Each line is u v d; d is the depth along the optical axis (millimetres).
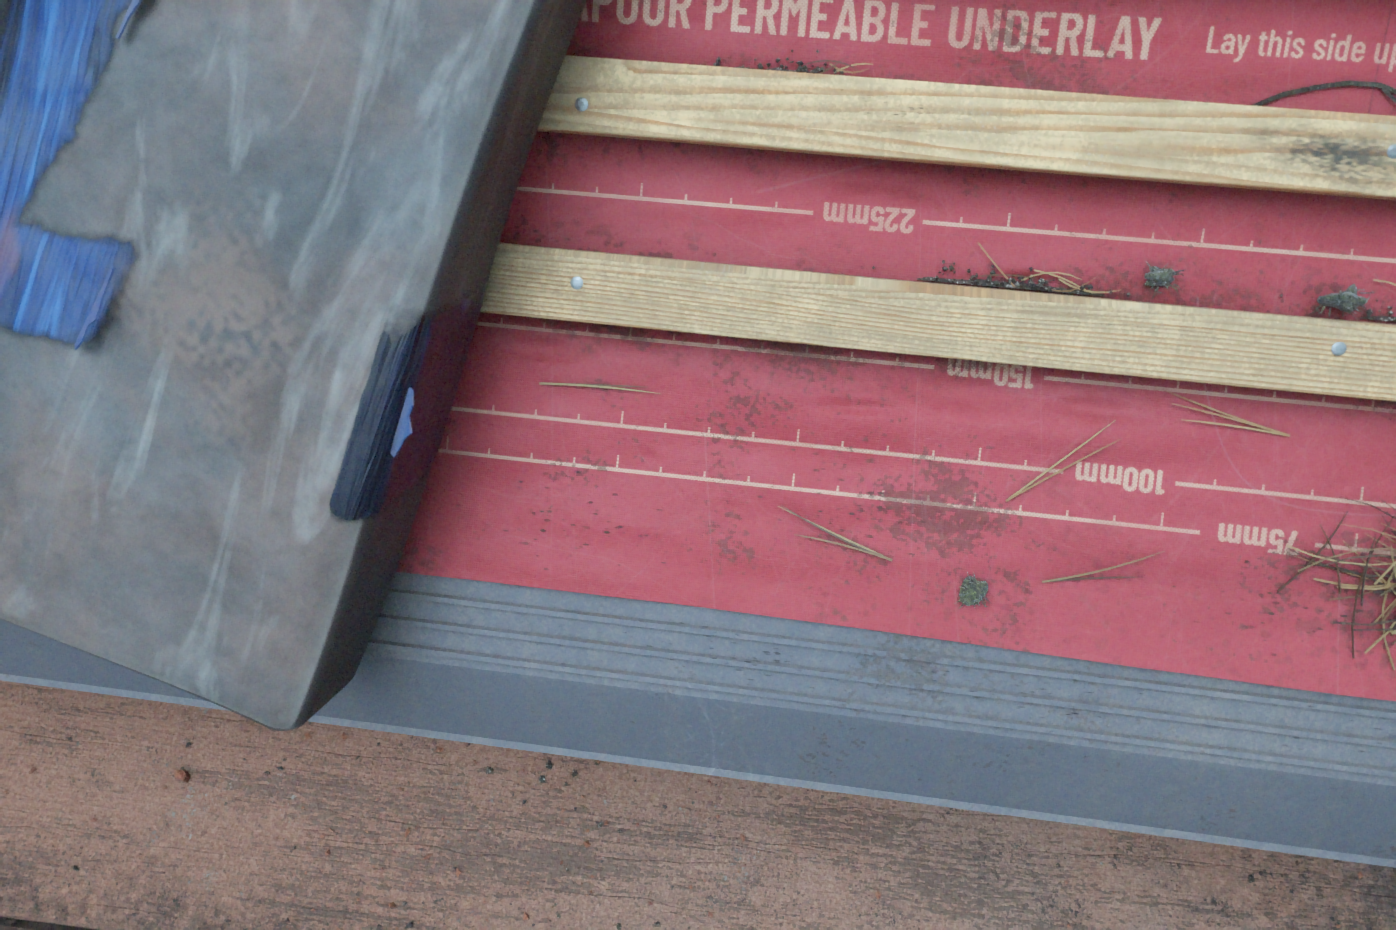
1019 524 575
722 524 590
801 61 554
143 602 539
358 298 487
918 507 580
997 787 626
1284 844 624
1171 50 537
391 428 503
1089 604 572
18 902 903
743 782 939
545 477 599
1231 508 564
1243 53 532
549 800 936
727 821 922
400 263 483
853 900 886
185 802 943
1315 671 560
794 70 556
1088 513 571
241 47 473
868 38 553
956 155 533
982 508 576
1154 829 631
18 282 513
